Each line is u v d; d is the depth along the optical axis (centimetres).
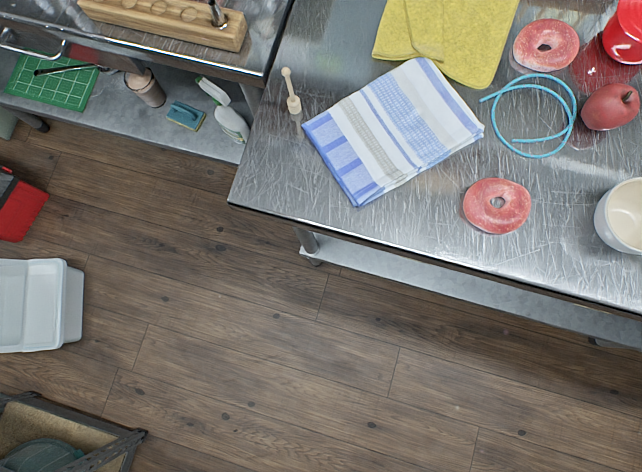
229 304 156.8
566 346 147.0
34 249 165.6
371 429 145.6
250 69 71.4
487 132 66.8
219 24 68.4
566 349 146.8
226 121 123.8
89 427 139.9
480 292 123.0
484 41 69.5
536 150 65.7
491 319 150.2
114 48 76.0
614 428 141.1
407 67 68.0
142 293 159.6
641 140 65.0
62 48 84.6
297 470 144.5
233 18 68.9
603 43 66.9
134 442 140.3
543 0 70.6
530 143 66.0
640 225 61.7
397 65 69.9
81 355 156.5
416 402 146.4
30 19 76.0
